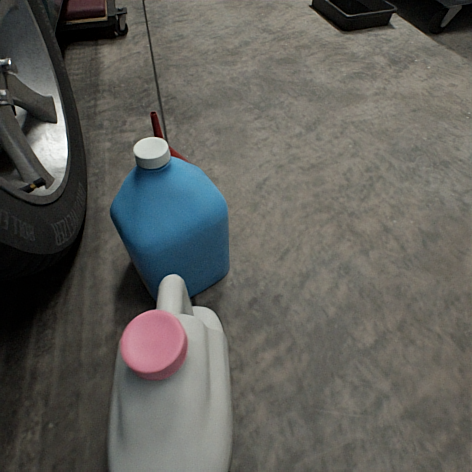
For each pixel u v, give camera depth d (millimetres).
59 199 521
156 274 434
